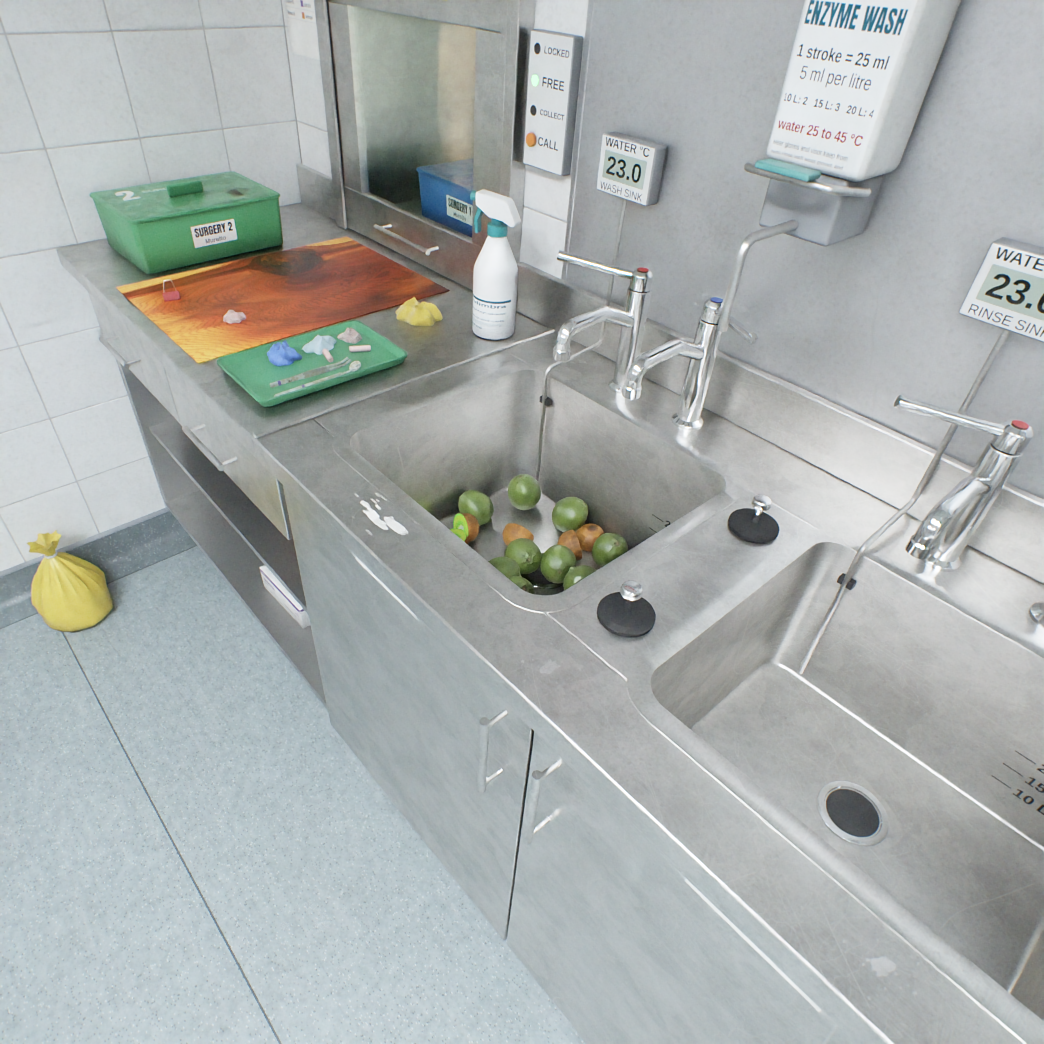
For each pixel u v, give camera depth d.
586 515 1.300
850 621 0.978
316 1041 1.241
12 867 1.443
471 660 0.792
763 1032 0.703
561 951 1.055
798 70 0.790
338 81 1.572
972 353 0.865
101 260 1.577
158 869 1.454
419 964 1.343
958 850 0.888
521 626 0.806
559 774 0.814
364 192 1.686
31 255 1.598
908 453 0.957
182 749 1.667
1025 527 0.882
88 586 1.876
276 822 1.543
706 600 0.850
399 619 0.997
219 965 1.325
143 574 2.099
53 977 1.298
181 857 1.475
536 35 1.130
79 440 1.885
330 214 1.850
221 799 1.577
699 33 0.958
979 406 0.883
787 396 1.063
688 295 1.144
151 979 1.303
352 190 1.708
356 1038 1.247
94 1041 1.227
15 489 1.840
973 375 0.874
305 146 1.841
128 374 1.862
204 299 1.435
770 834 0.629
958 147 0.792
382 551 0.891
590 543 1.277
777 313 1.039
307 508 1.005
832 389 1.022
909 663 0.933
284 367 1.232
